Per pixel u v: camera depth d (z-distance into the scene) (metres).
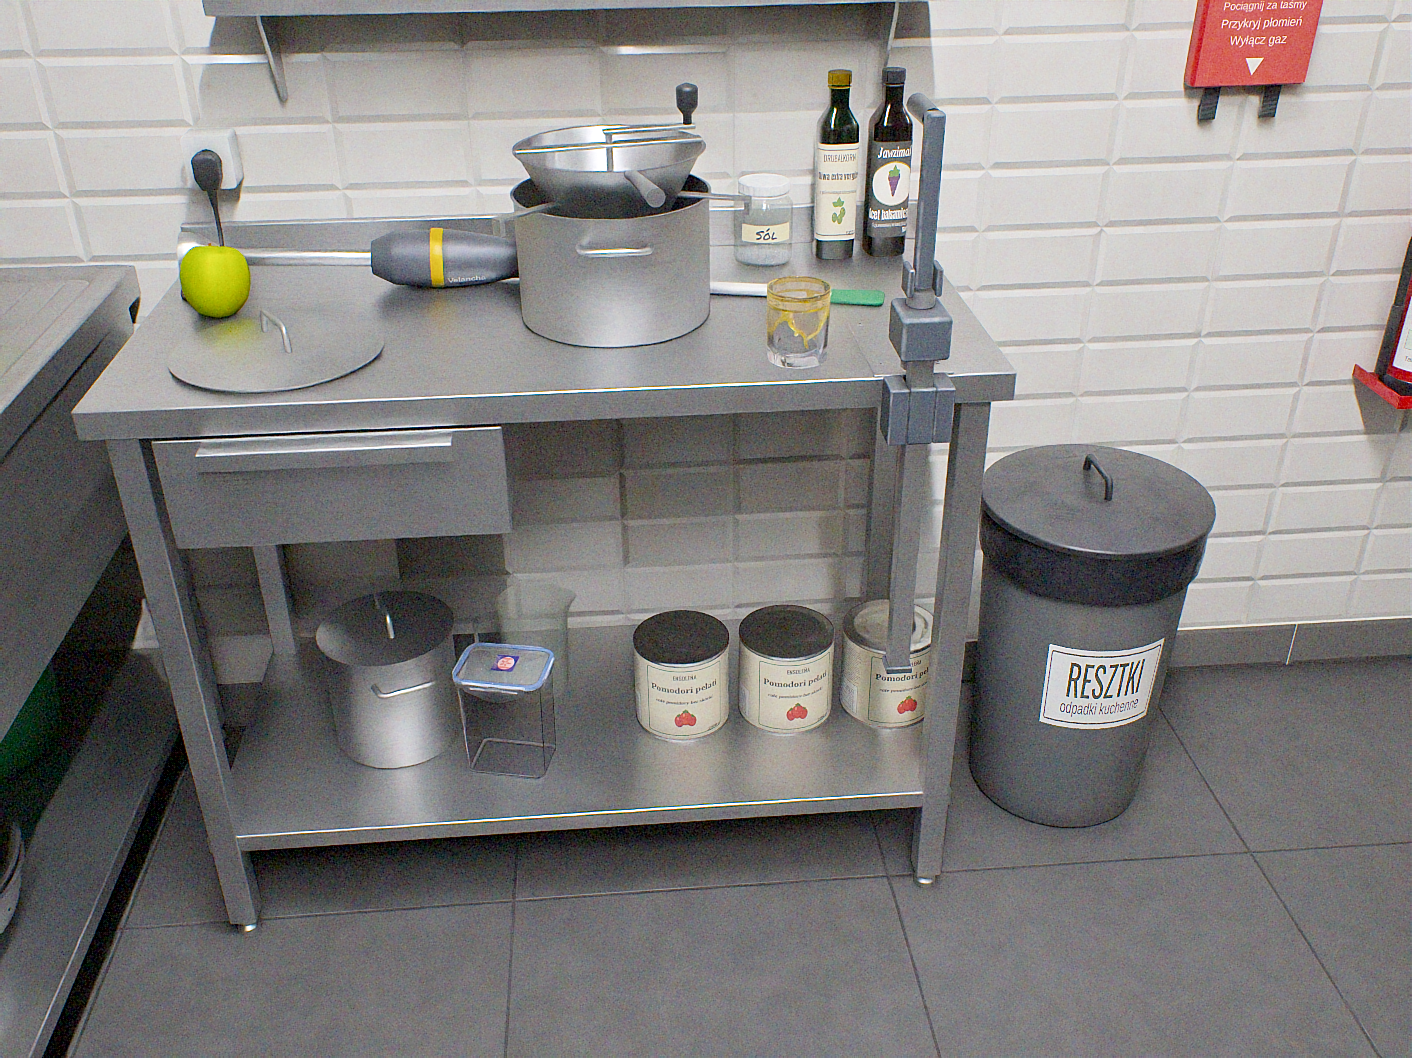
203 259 1.771
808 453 2.297
